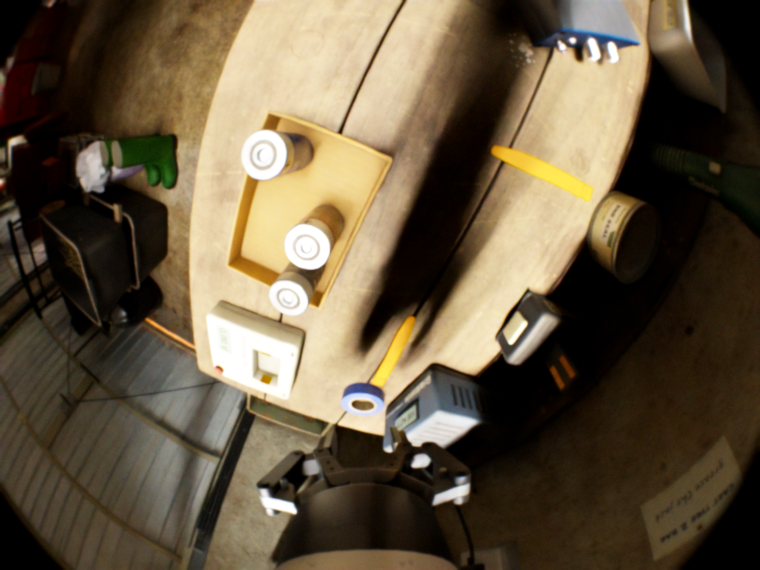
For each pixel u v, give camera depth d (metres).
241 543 0.653
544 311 0.202
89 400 0.742
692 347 0.092
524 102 0.147
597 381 0.216
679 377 0.098
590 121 0.139
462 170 0.186
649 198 0.157
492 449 0.324
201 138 0.857
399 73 0.150
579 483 0.160
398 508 0.071
